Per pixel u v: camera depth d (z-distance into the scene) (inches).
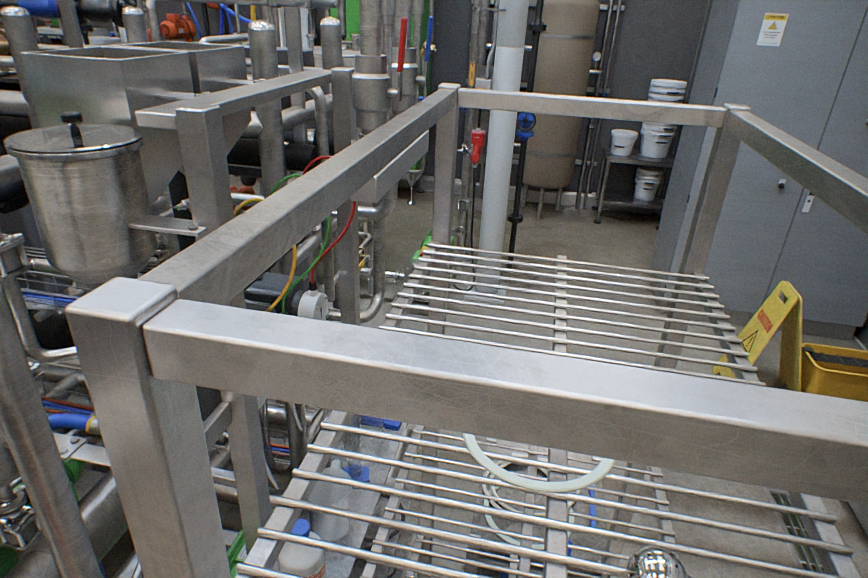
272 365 8.04
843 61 112.58
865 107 115.23
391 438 19.72
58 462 17.89
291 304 50.27
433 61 211.13
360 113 36.99
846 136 118.23
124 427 9.15
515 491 59.50
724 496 17.91
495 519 56.14
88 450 31.83
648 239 193.08
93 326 8.29
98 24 232.57
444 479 91.71
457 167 227.10
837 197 17.87
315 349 7.88
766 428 6.84
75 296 62.29
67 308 8.29
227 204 29.80
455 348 8.06
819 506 17.99
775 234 129.91
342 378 7.87
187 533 10.32
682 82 190.65
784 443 6.86
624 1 188.90
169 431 9.35
